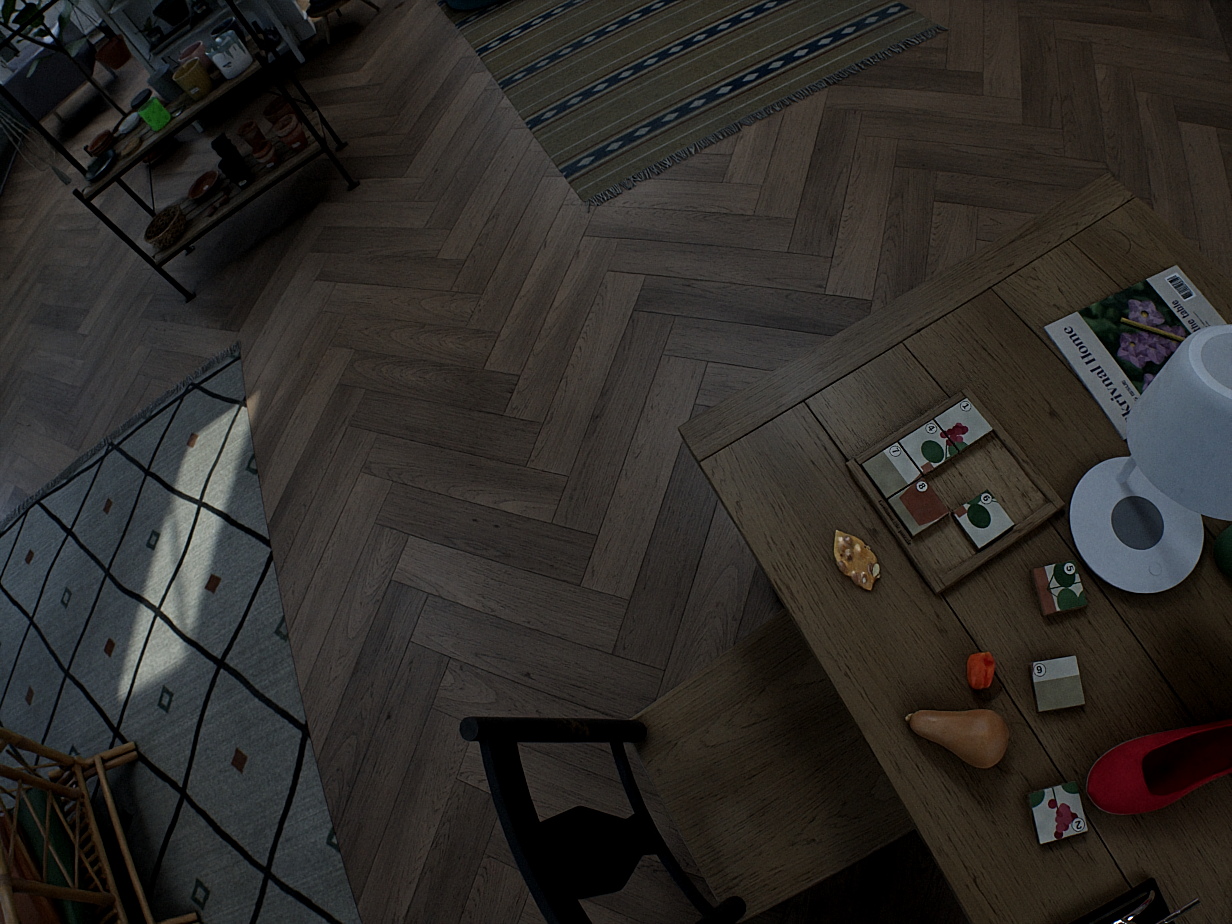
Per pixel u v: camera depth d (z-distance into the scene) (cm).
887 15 254.6
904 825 97.5
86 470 263.4
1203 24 211.5
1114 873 63.9
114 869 174.7
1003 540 84.8
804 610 89.7
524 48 310.0
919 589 86.5
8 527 265.3
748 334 201.9
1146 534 78.7
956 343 100.8
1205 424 52.9
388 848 160.5
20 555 253.6
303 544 211.6
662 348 207.9
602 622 174.5
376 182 291.2
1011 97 218.0
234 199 275.2
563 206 248.7
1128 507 81.0
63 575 239.0
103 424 274.6
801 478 98.2
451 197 269.9
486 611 184.4
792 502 97.0
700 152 243.1
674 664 164.8
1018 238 105.9
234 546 218.9
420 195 276.7
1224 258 168.7
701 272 217.2
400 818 163.5
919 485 90.9
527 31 317.6
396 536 203.2
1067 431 89.7
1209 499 54.3
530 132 276.0
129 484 249.9
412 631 187.5
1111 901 62.2
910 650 83.4
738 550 173.6
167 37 343.8
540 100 284.5
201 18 341.3
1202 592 74.5
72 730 203.4
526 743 165.0
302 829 167.6
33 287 368.0
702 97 257.0
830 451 98.8
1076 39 223.7
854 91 238.3
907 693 81.1
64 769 171.4
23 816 158.4
